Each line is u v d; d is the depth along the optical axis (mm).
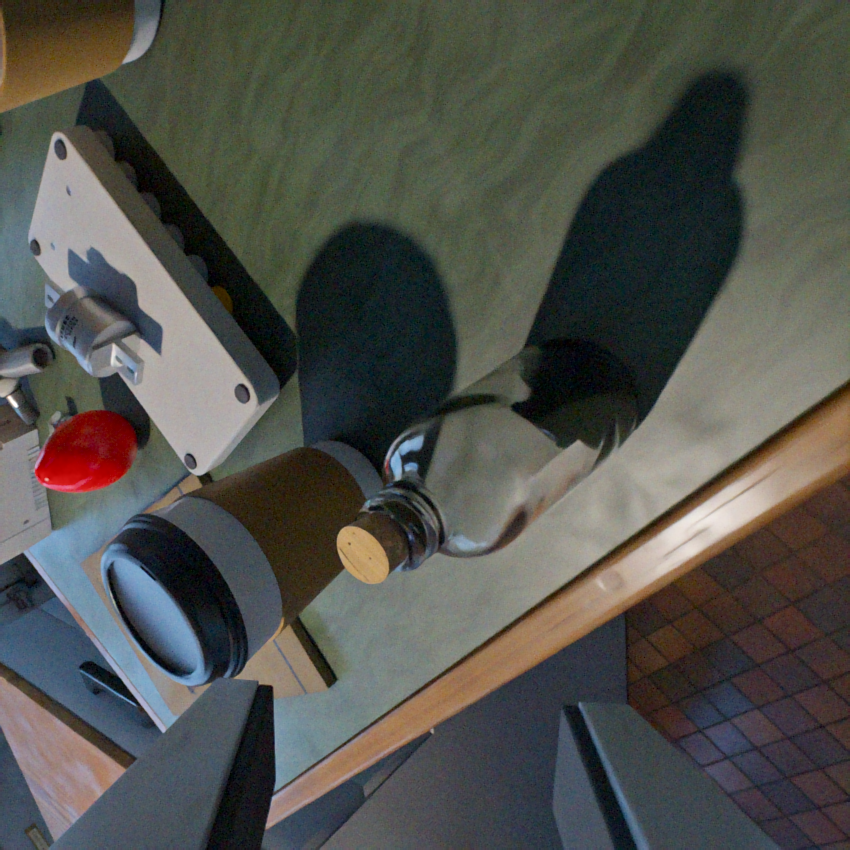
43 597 2078
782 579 1054
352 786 869
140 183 335
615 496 237
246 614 252
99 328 329
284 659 413
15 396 502
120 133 330
